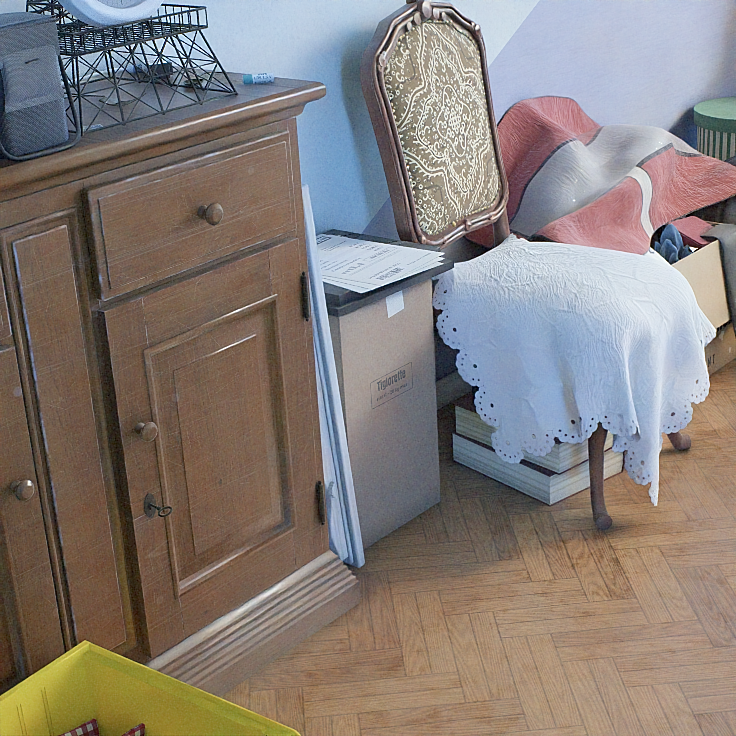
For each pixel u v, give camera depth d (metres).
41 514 1.966
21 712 1.940
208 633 2.305
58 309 1.930
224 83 2.235
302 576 2.459
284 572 2.402
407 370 2.726
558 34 3.408
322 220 2.892
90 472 2.037
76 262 1.943
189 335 2.109
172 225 2.037
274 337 2.260
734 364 3.485
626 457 2.744
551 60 3.408
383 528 2.774
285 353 2.287
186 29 2.079
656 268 2.830
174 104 2.102
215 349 2.167
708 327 2.957
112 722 2.031
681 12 3.841
